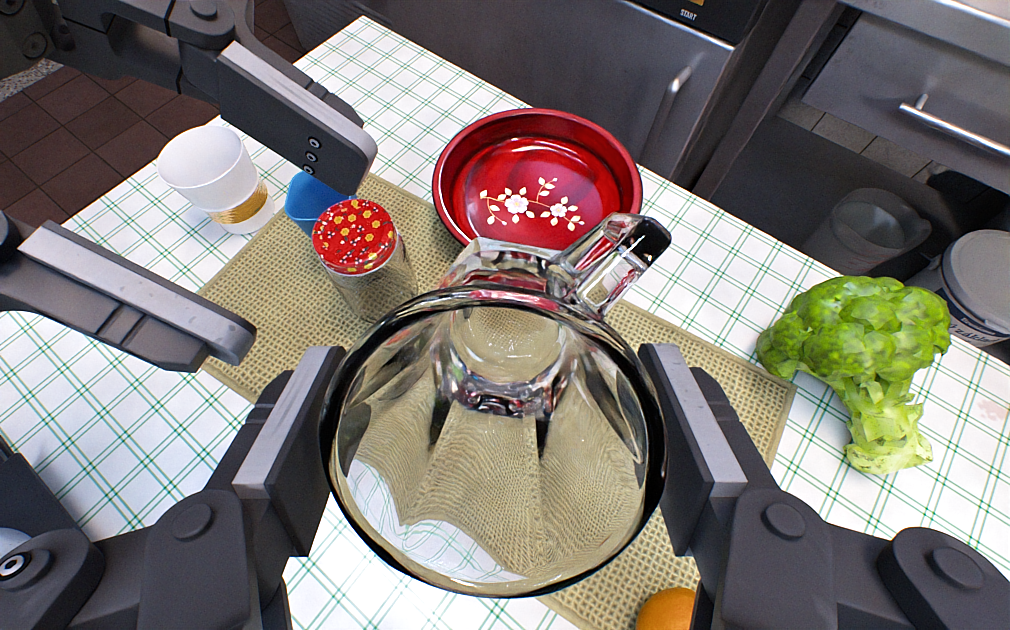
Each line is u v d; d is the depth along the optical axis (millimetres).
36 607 56
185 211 568
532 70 926
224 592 57
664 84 766
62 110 1678
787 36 653
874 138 1302
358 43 704
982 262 921
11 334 498
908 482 428
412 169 595
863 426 409
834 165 1289
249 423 87
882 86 626
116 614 60
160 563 60
